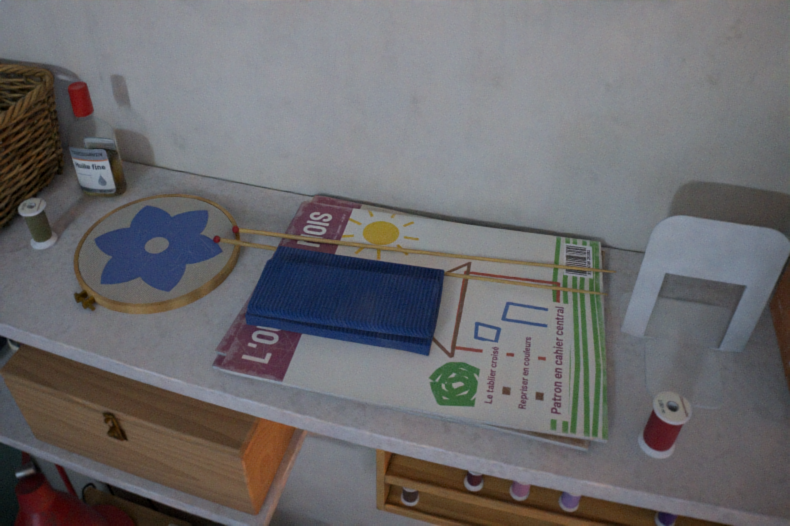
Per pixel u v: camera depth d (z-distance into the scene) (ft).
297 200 2.255
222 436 2.083
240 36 2.031
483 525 2.880
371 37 1.907
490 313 1.773
